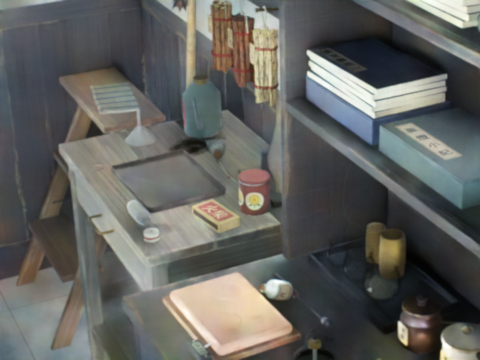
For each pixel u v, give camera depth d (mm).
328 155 2200
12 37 3450
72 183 2879
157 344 1977
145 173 2703
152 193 2605
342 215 2273
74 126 3586
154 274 2386
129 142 2864
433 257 2196
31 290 3675
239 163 2761
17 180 3634
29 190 3669
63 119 3636
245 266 2229
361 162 1874
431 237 2187
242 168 2735
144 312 2073
